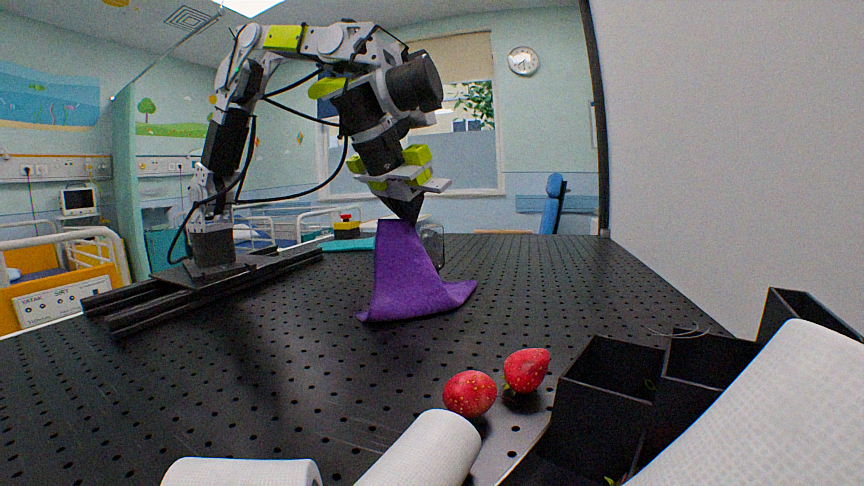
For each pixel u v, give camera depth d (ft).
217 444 0.514
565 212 8.495
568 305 1.301
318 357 0.967
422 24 8.841
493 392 0.632
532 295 1.472
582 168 8.118
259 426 0.601
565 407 0.453
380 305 1.264
